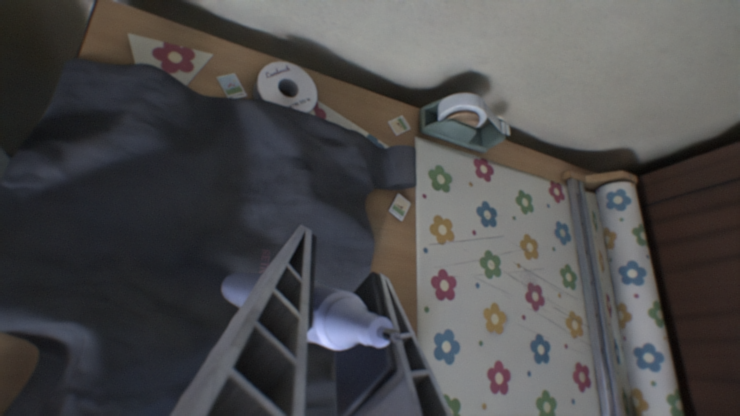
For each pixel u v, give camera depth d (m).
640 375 0.585
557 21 0.463
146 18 0.416
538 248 0.609
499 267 0.557
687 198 0.687
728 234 0.626
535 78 0.560
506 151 0.640
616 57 0.516
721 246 0.631
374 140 0.514
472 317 0.508
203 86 0.424
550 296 0.591
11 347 0.293
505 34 0.485
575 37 0.485
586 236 0.658
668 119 0.645
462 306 0.505
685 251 0.675
